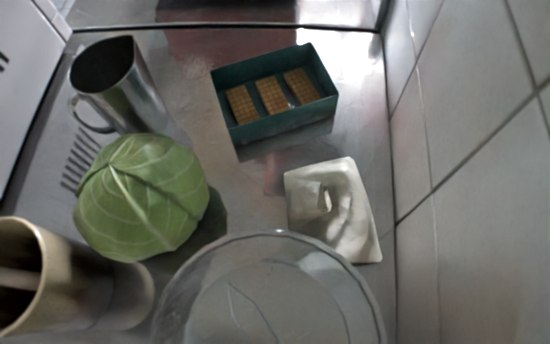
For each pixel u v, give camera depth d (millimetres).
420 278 308
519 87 170
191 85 499
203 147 457
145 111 410
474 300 205
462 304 220
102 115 388
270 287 221
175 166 330
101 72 408
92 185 305
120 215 299
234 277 225
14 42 424
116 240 298
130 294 384
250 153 451
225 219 417
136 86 372
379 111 469
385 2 482
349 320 211
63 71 527
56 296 284
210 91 493
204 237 409
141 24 560
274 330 210
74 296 311
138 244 305
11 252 333
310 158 445
